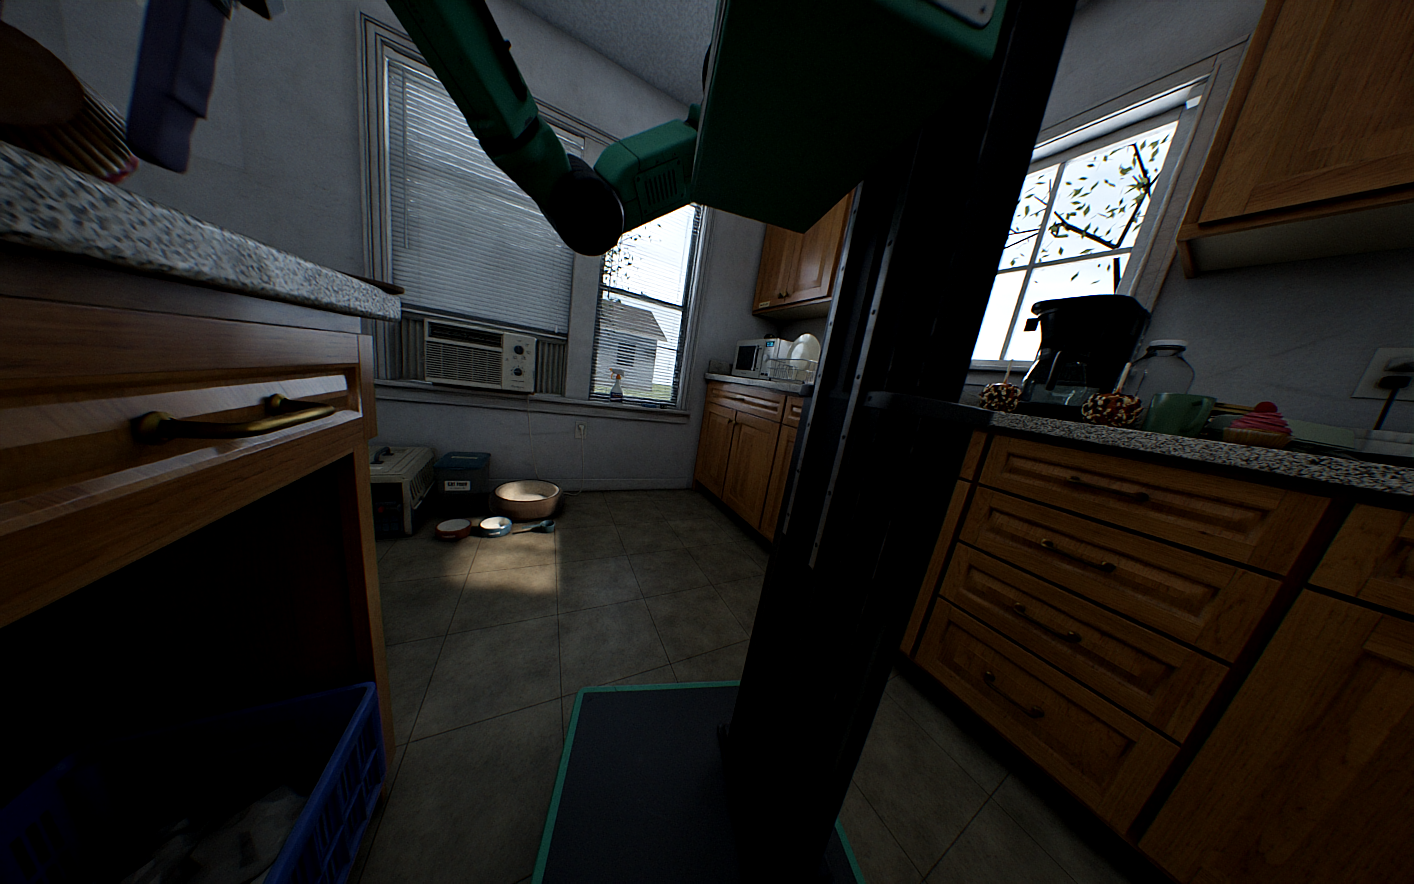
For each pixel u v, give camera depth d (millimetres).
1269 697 468
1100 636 629
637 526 1743
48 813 311
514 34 1391
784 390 1502
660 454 2294
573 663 888
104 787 342
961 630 848
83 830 334
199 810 423
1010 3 207
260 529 392
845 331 341
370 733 446
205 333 197
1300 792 445
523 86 273
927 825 651
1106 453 643
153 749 357
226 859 339
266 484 248
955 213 235
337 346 326
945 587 882
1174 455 546
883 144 243
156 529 176
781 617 397
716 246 2092
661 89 1703
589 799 436
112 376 154
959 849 619
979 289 249
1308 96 584
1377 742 401
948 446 263
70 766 326
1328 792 427
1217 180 668
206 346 198
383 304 367
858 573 289
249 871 335
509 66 258
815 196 324
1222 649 506
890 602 293
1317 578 442
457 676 794
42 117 134
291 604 425
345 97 1216
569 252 1734
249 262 199
